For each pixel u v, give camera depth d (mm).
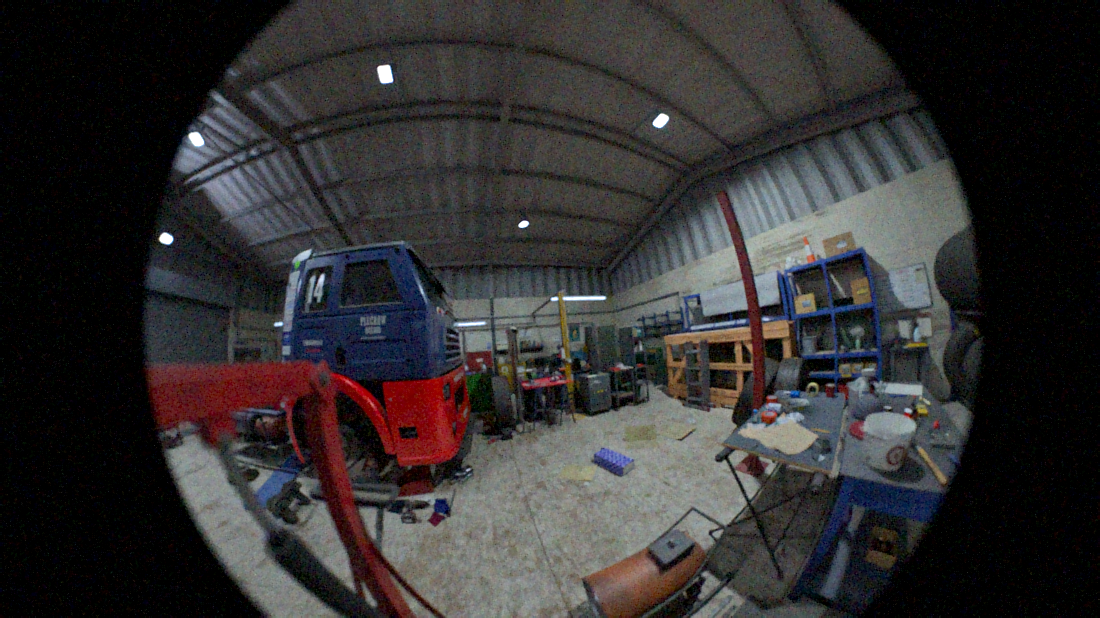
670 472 1738
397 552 715
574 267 8221
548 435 3181
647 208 5730
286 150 1119
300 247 3311
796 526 515
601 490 1678
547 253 7260
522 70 1788
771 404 1045
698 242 4542
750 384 1832
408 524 1034
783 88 1027
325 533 556
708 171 3592
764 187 2664
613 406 4330
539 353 7293
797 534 458
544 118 2938
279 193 1784
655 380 6125
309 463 1278
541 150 3606
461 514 1313
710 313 3776
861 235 1160
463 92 2032
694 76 1559
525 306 7337
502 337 6936
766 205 2735
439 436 1694
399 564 621
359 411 1891
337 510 247
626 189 4950
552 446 2777
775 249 2714
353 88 1117
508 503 1540
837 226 1509
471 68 1595
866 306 1074
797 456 535
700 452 1938
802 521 517
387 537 817
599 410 4192
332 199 2791
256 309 2814
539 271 7729
